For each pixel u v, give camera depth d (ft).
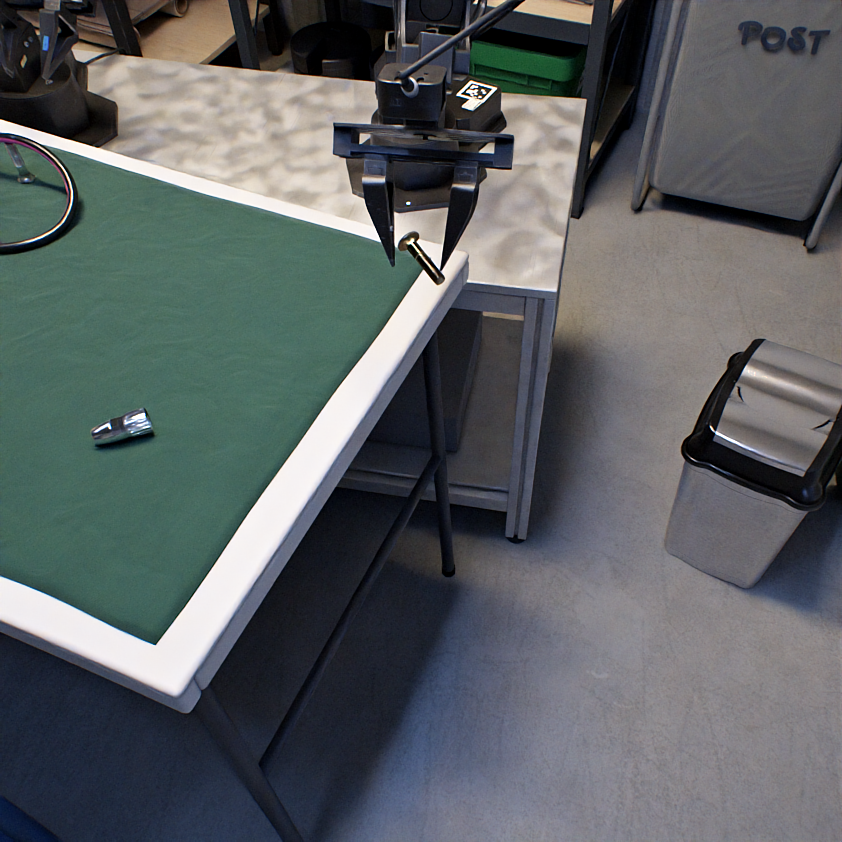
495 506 4.966
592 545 5.225
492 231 3.866
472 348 5.213
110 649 2.260
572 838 4.179
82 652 2.261
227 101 4.609
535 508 5.407
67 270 3.256
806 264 6.908
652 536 5.264
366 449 5.121
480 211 3.964
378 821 4.235
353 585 5.067
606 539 5.252
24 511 2.542
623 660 4.747
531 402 4.212
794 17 5.844
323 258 3.291
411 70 1.812
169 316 3.087
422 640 4.834
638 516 5.360
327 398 2.815
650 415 5.902
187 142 4.357
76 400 2.827
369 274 3.225
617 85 7.946
